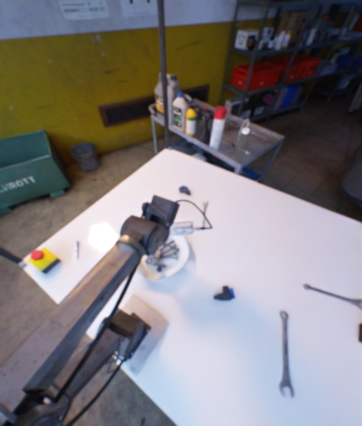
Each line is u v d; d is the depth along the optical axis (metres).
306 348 0.525
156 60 2.132
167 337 0.541
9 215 1.913
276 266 0.677
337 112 3.438
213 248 0.723
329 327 0.557
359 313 0.581
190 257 0.699
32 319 1.323
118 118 2.327
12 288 1.457
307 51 3.134
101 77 1.991
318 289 0.620
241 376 0.488
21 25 1.492
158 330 0.543
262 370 0.495
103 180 2.252
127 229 0.313
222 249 0.720
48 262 0.640
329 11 2.710
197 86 2.581
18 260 0.663
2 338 1.253
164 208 0.366
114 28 1.771
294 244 0.734
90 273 0.256
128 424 1.009
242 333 0.548
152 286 0.632
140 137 2.732
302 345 0.530
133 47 1.944
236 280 0.645
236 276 0.654
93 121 2.262
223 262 0.687
